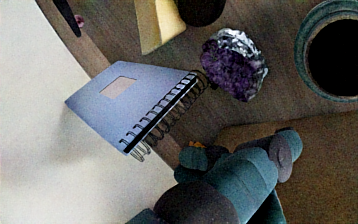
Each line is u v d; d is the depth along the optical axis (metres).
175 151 0.521
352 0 0.064
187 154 0.093
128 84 0.292
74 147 0.366
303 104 0.184
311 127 0.174
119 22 0.286
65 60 0.370
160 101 0.231
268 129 0.230
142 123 0.207
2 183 0.235
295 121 0.202
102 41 0.373
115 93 0.280
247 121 0.272
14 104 0.282
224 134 0.300
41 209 0.285
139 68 0.325
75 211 0.337
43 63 0.333
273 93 0.204
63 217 0.315
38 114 0.320
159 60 0.300
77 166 0.364
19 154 0.278
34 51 0.317
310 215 0.103
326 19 0.085
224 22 0.178
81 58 0.381
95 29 0.353
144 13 0.199
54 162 0.330
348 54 0.087
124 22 0.278
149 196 0.468
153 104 0.230
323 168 0.126
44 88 0.333
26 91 0.303
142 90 0.262
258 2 0.138
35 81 0.319
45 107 0.332
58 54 0.359
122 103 0.248
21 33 0.291
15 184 0.257
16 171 0.266
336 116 0.154
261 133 0.234
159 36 0.187
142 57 0.324
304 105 0.184
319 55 0.105
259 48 0.175
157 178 0.493
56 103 0.350
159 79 0.275
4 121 0.262
